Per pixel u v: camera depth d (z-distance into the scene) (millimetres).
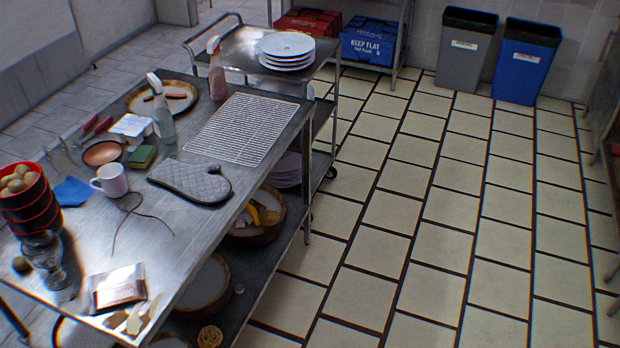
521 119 3447
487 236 2522
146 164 1540
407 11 3761
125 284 1162
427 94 3695
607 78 2986
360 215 2638
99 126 1700
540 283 2274
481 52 3442
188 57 4155
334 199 2736
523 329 2071
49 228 1221
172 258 1253
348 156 3053
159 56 4175
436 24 3736
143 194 1448
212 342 1668
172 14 4688
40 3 3267
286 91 2342
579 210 2687
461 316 2131
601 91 3066
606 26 3208
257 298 1831
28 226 1173
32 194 1136
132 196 1440
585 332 2050
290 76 2029
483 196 2774
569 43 3402
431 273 2324
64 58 3647
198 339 1673
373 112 3471
